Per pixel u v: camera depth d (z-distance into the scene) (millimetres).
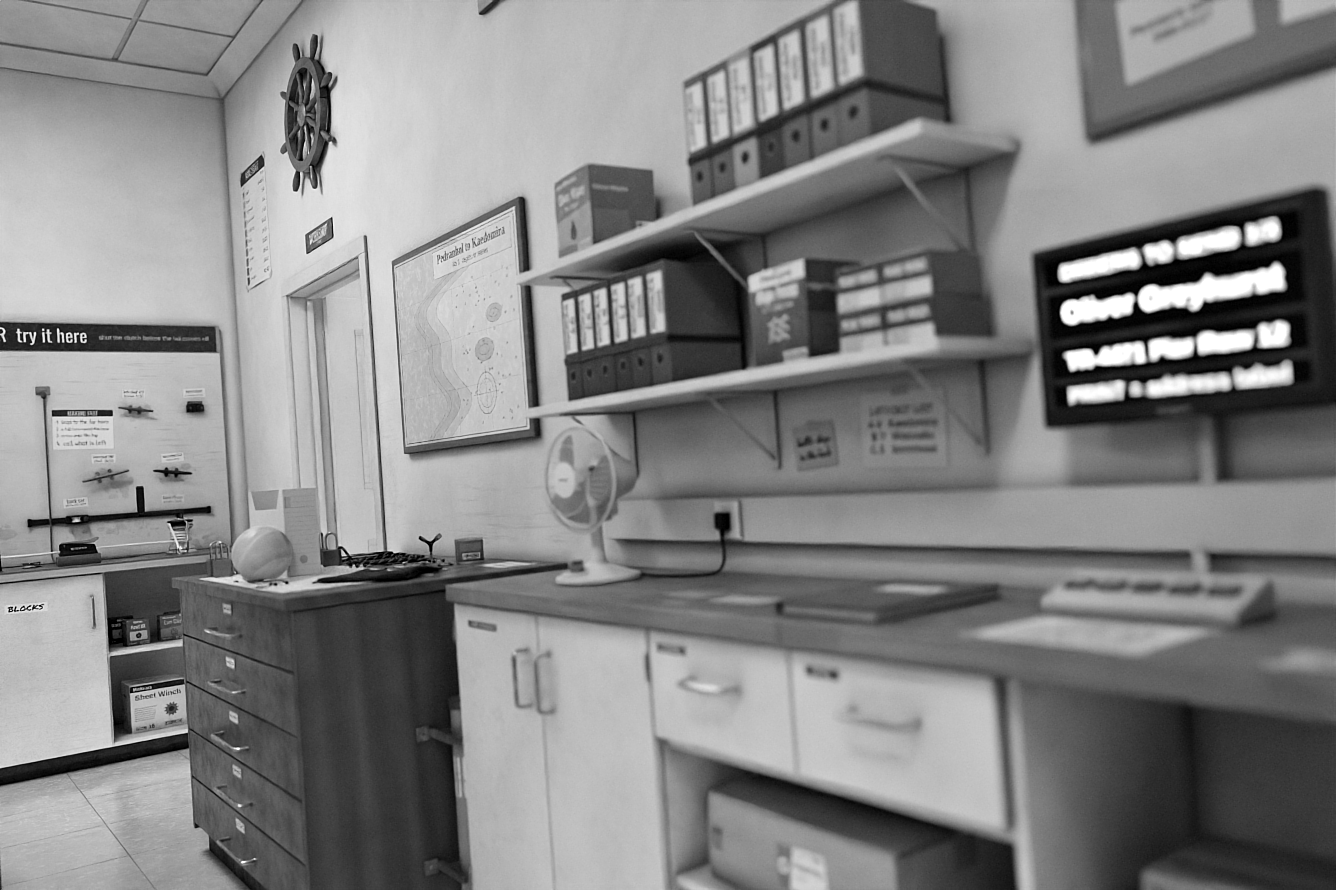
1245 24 1491
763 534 2327
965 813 1396
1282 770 1488
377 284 4088
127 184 5380
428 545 3453
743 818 1855
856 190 1994
